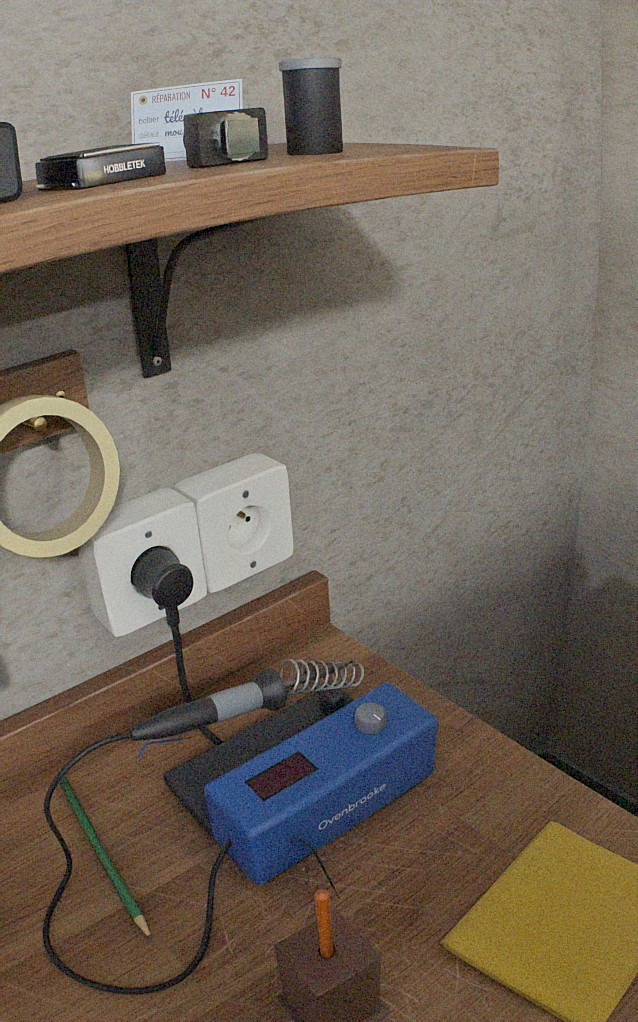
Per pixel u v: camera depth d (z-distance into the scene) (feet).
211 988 1.374
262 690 1.772
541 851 1.596
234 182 1.074
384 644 2.784
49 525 1.797
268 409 2.106
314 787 1.597
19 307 1.578
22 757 1.859
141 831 1.745
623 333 2.925
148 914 1.536
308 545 2.372
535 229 2.581
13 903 1.548
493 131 2.297
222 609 2.235
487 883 1.566
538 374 2.857
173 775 1.828
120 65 1.516
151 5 1.502
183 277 1.809
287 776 1.625
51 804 1.818
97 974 1.397
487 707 3.457
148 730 1.606
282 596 2.291
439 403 2.545
